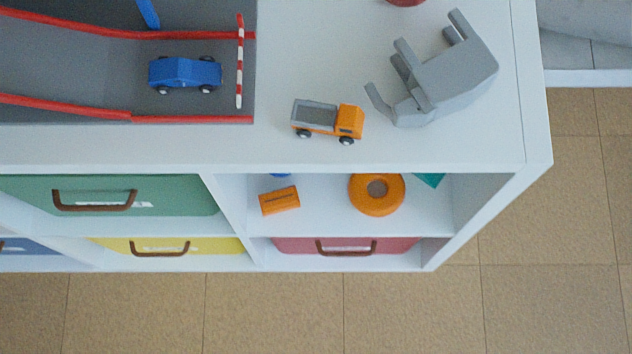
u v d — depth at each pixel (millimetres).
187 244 1206
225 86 694
